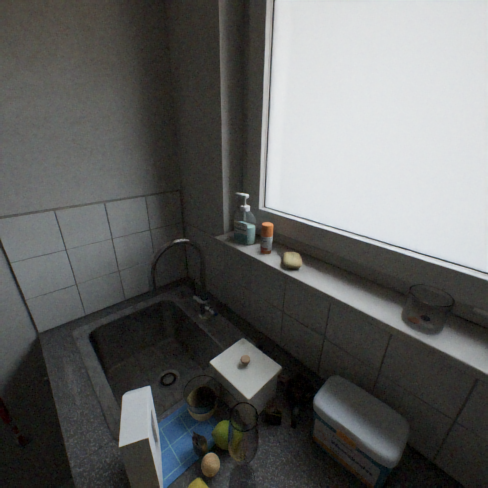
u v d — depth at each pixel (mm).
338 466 579
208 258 1105
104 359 1014
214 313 960
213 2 718
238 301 1018
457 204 515
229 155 886
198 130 928
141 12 841
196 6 771
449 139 498
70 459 585
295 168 779
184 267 1273
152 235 1105
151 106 950
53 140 796
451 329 522
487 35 427
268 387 669
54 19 716
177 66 920
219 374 673
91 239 949
